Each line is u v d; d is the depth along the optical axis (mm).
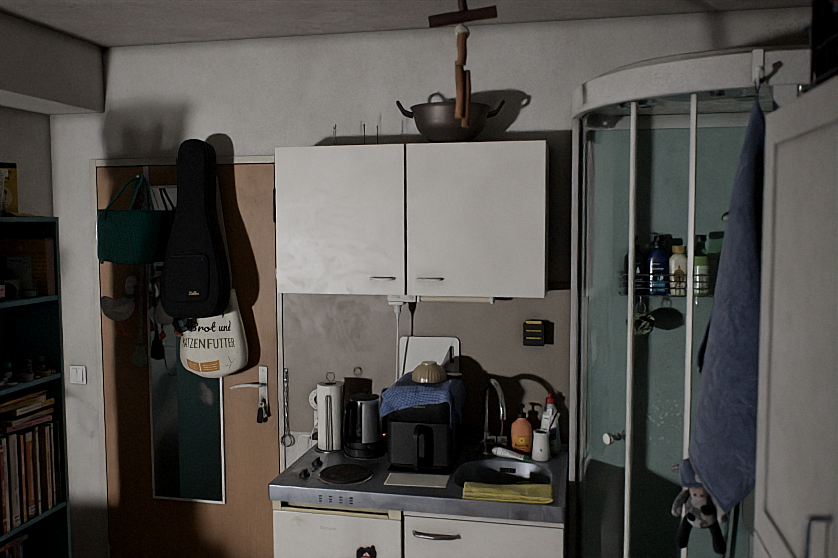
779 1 2572
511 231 2626
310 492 2512
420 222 2693
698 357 1886
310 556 2553
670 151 2726
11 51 2717
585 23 2803
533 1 2567
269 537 3217
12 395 2539
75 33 2978
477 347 2969
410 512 2466
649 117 2730
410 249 2707
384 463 2771
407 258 2712
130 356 3299
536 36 2844
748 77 1853
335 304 3082
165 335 3086
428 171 2674
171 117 3186
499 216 2631
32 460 2561
